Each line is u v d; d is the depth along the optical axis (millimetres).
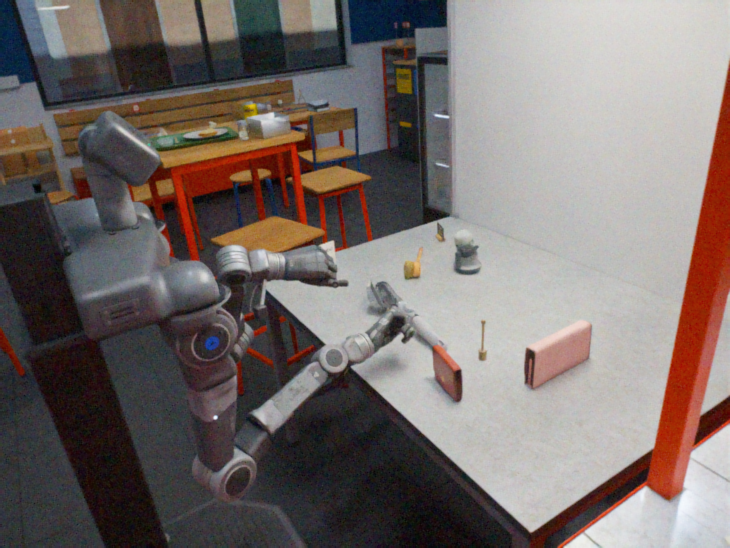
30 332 918
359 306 1621
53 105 4732
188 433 2263
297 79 5662
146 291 792
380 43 6021
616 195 1572
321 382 1138
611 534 623
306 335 1598
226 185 5196
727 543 602
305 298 1694
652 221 1500
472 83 1932
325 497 1909
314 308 1632
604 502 1799
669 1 1299
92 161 912
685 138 1360
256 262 1153
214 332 878
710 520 629
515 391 1217
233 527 1523
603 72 1496
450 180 2163
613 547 608
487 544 1695
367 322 1535
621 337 1372
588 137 1595
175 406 2430
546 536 951
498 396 1207
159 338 2971
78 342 949
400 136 5937
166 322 844
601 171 1591
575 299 1559
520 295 1604
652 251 1527
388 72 6192
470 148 2039
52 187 4820
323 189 2632
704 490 666
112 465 1062
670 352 1301
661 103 1386
